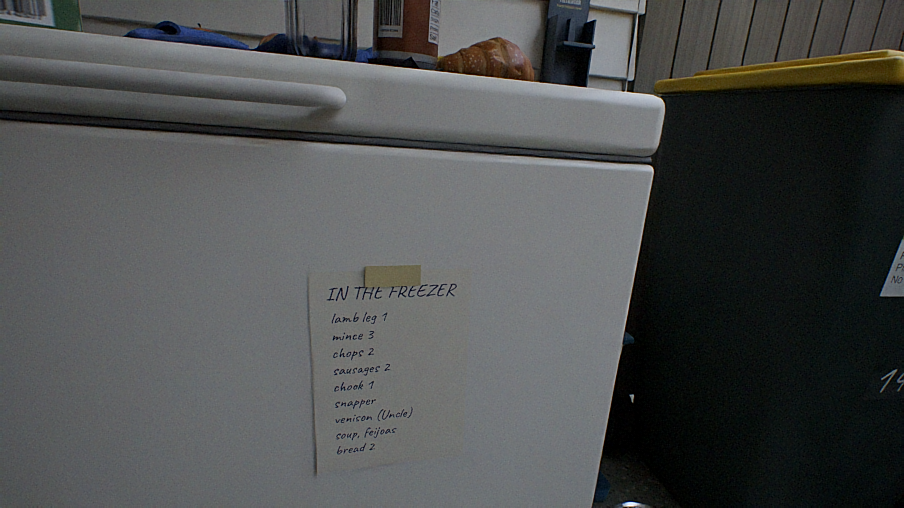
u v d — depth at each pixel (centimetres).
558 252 47.5
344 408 46.8
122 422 42.3
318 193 40.6
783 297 77.4
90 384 40.8
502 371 49.9
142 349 40.9
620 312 51.2
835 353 76.1
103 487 43.6
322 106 35.0
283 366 44.3
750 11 122.0
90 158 36.1
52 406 40.6
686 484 102.6
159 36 48.0
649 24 117.0
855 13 129.1
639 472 119.4
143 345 40.9
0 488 41.5
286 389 45.0
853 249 69.9
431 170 42.3
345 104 38.8
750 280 83.9
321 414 46.4
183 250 39.5
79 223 37.2
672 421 106.7
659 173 108.8
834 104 68.0
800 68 72.0
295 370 44.6
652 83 121.4
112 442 42.6
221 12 96.6
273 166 39.2
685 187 99.9
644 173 47.2
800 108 73.3
